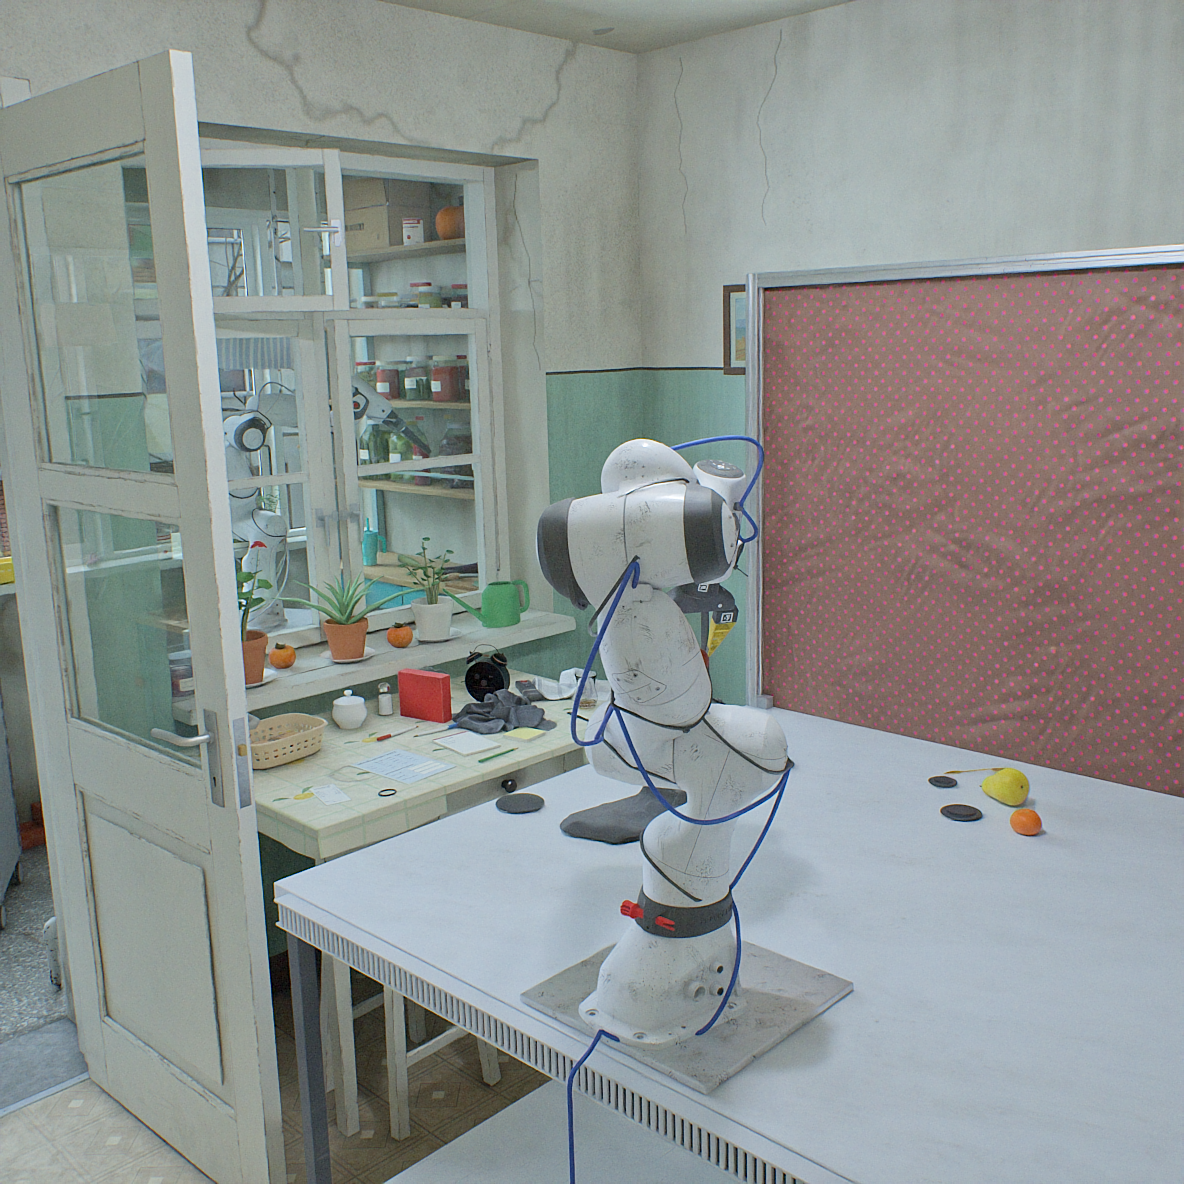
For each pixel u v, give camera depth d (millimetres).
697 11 3388
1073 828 2133
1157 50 2811
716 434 3896
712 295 3819
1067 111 2974
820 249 3520
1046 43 2983
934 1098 1392
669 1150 2309
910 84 3247
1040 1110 1366
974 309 2380
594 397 3936
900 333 2497
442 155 3521
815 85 3447
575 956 1735
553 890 1946
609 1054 1496
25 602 2998
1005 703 2469
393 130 3282
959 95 3158
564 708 3315
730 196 3712
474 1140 2353
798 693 2820
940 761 2483
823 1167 1288
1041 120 3021
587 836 2133
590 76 3754
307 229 3029
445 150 3432
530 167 3678
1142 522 2226
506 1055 3036
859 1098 1396
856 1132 1337
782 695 2853
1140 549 2236
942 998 1601
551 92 3652
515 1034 1574
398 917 1868
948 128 3193
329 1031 2874
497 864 2048
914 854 2044
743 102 3625
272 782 2808
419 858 2080
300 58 3065
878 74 3307
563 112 3695
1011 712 2463
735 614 1922
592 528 1312
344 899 1933
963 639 2510
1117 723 2318
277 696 3130
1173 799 2252
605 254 3892
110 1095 2914
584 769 2491
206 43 2890
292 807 2652
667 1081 1438
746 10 3391
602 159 3832
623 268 3956
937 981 1643
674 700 1371
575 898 1916
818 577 2730
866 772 2432
